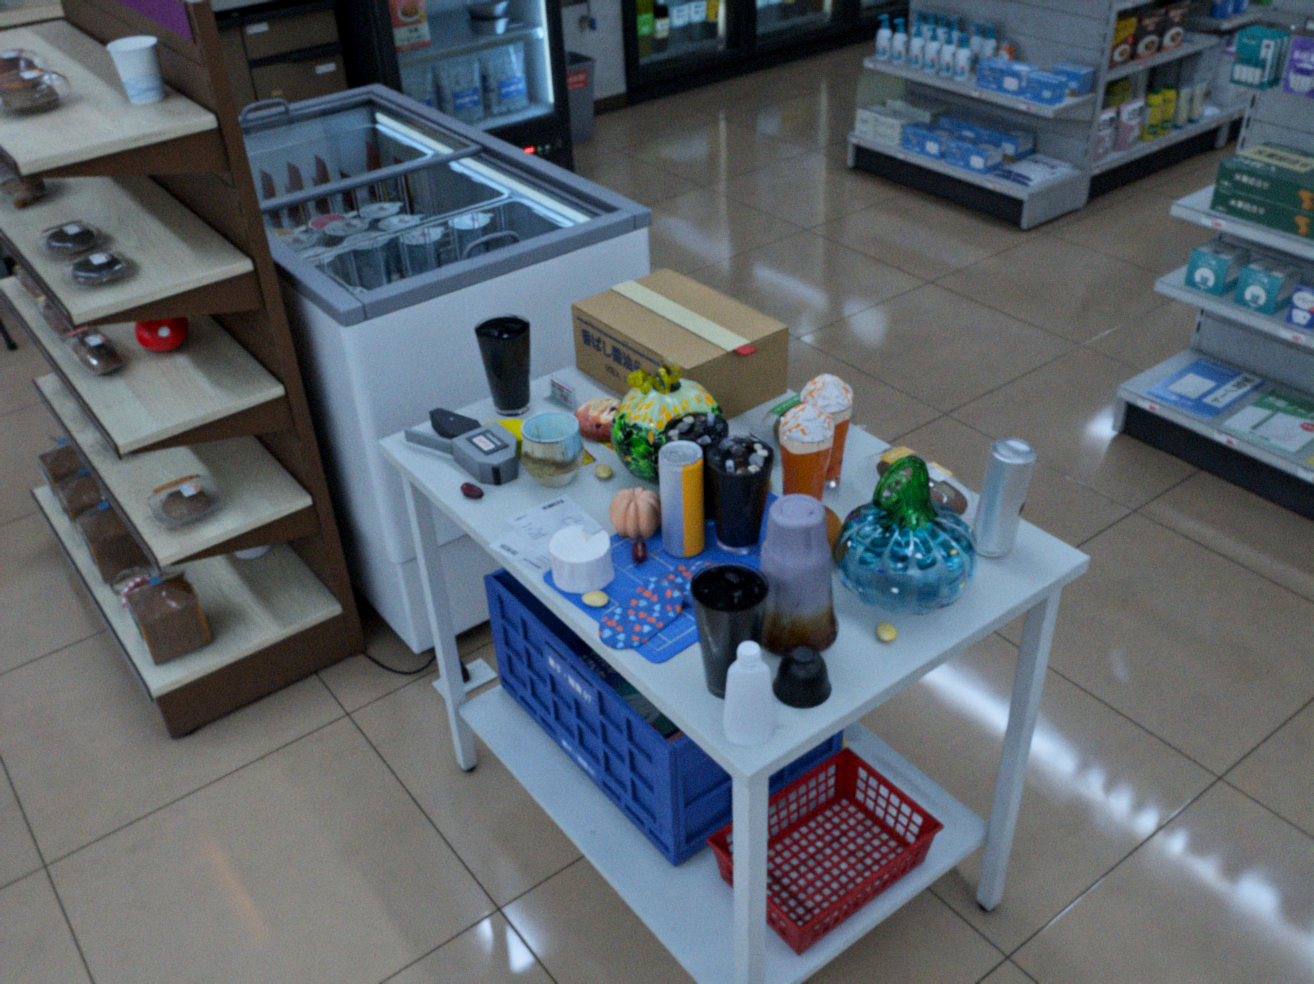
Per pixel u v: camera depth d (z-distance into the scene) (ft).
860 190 15.434
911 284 13.119
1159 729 7.668
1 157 6.127
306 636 8.224
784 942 5.859
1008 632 8.476
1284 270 9.151
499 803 7.410
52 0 12.353
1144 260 13.355
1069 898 6.675
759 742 4.410
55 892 7.011
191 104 6.526
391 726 7.990
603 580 5.172
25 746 7.988
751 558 5.311
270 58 13.524
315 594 8.386
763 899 4.927
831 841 6.325
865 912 5.977
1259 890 6.663
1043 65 14.228
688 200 15.414
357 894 6.906
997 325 12.252
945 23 14.961
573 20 17.457
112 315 6.513
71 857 7.215
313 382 7.690
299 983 6.454
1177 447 10.075
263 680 8.166
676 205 15.293
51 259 6.971
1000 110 14.961
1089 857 6.892
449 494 5.842
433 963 6.517
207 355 7.658
